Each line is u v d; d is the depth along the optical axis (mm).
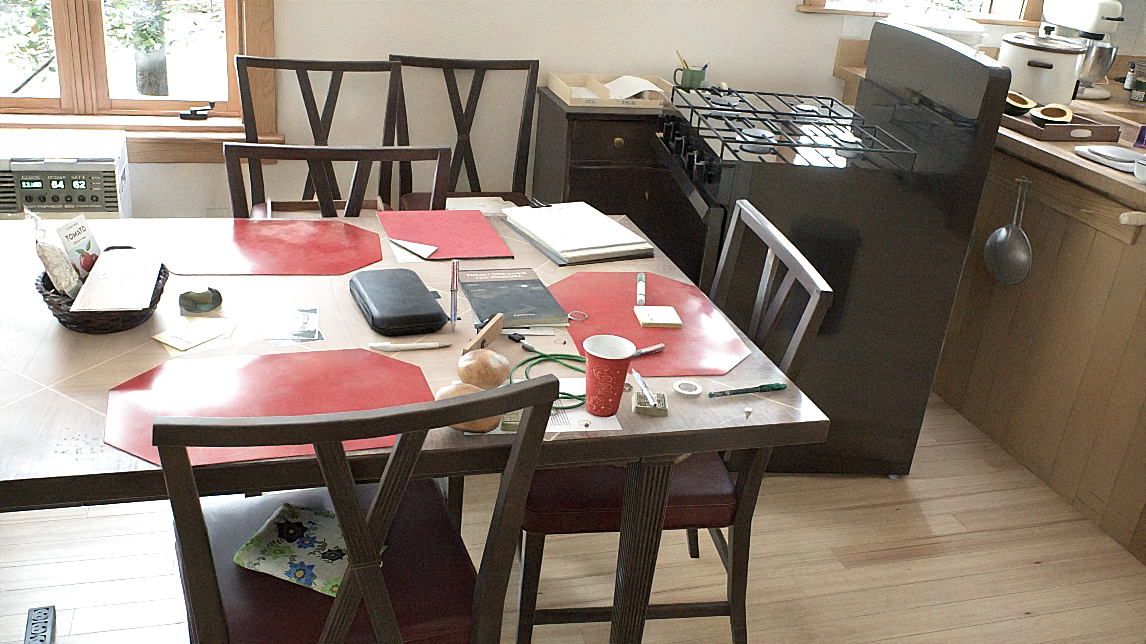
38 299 1774
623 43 3607
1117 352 2720
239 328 1744
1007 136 3002
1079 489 2865
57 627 2101
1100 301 2769
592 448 1528
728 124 2705
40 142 2913
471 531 2535
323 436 1240
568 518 1898
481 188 3681
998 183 3133
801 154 2596
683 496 1941
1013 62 3467
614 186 3404
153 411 1469
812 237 2590
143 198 3359
